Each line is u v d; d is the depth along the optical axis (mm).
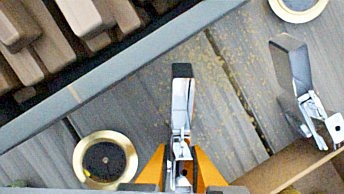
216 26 201
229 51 204
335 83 214
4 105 173
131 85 201
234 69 206
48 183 206
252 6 201
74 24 126
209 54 203
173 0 159
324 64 211
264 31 204
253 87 209
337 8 207
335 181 220
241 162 216
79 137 215
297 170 182
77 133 216
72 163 205
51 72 151
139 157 209
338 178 220
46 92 190
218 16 112
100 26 128
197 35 201
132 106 203
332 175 219
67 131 203
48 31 145
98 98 201
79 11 124
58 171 205
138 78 201
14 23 127
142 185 109
